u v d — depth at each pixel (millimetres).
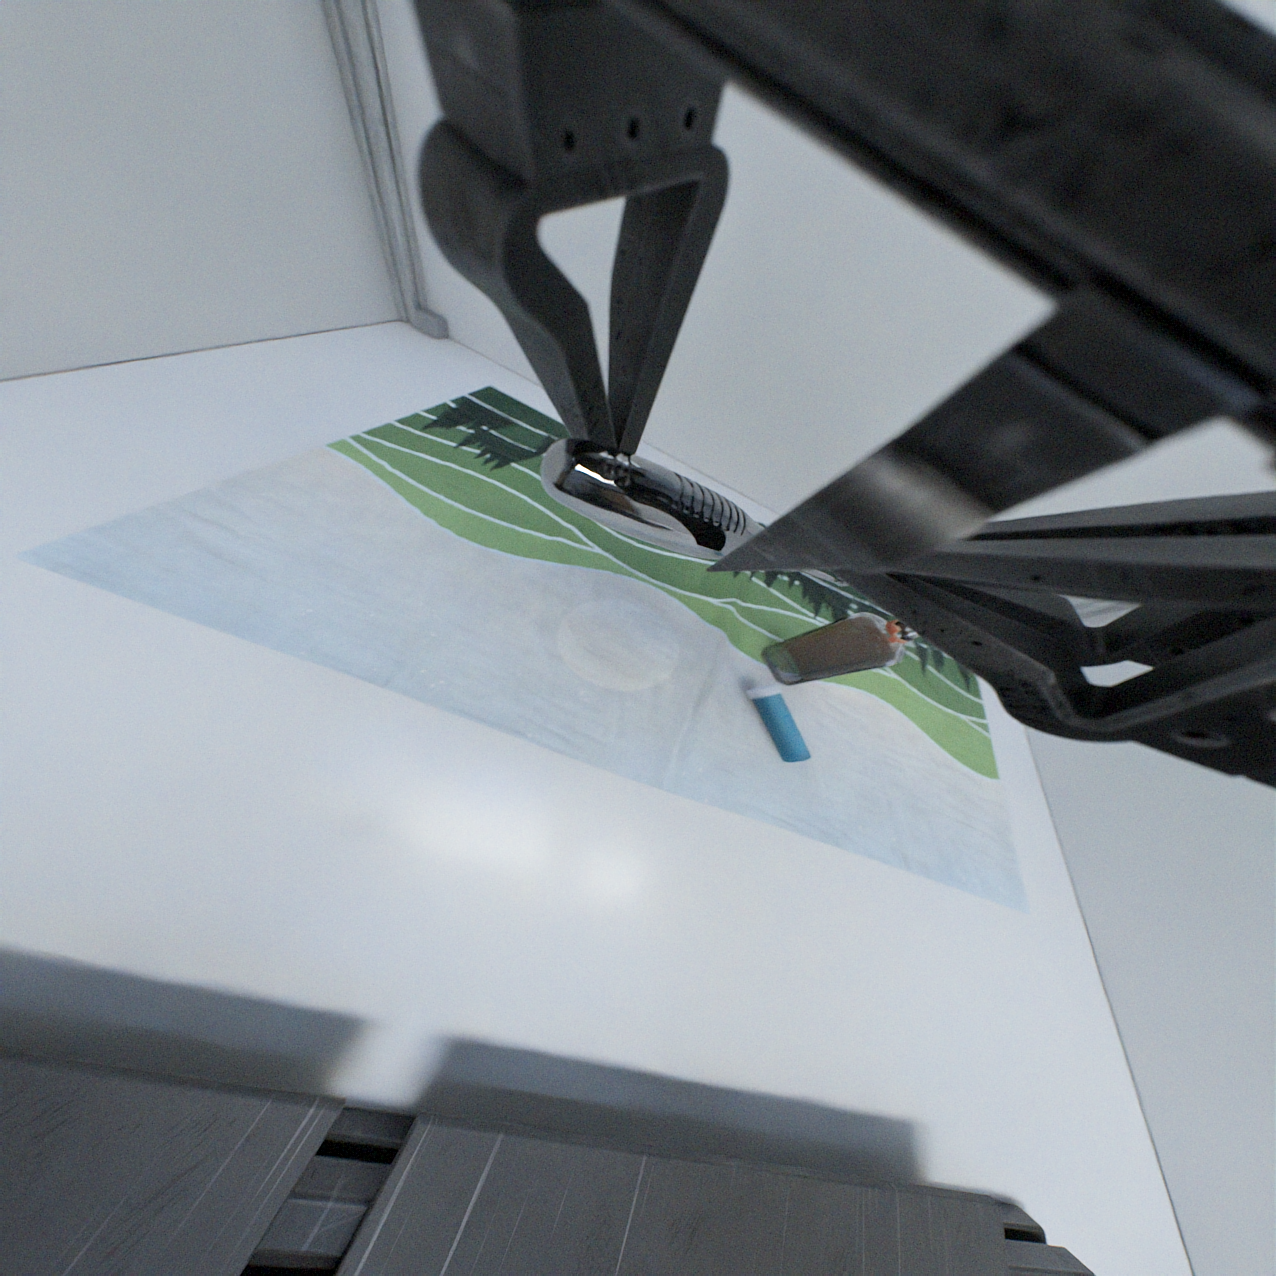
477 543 352
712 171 57
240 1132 131
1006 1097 276
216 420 315
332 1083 168
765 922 275
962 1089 267
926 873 352
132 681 212
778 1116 221
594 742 295
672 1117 204
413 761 243
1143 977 350
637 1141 194
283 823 205
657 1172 163
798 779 352
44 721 191
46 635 208
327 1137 152
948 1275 182
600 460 82
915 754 434
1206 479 395
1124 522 67
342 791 222
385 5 286
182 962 170
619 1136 193
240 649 239
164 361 325
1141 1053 328
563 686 310
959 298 332
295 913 190
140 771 195
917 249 314
